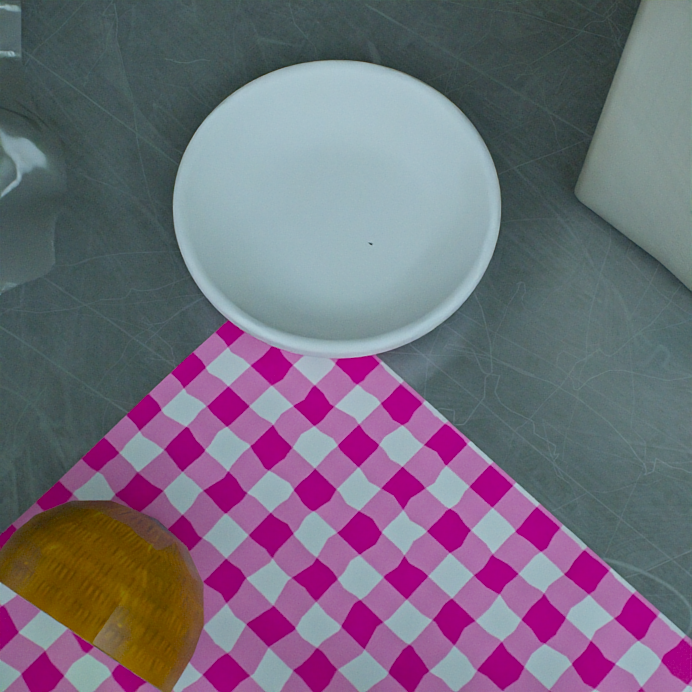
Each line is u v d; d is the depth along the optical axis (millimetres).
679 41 283
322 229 368
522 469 348
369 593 336
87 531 291
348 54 395
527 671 328
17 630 333
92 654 331
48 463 350
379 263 364
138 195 379
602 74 392
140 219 376
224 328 363
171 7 402
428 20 400
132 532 294
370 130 378
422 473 347
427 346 361
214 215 364
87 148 385
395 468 348
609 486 346
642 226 356
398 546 340
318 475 347
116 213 377
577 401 355
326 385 356
